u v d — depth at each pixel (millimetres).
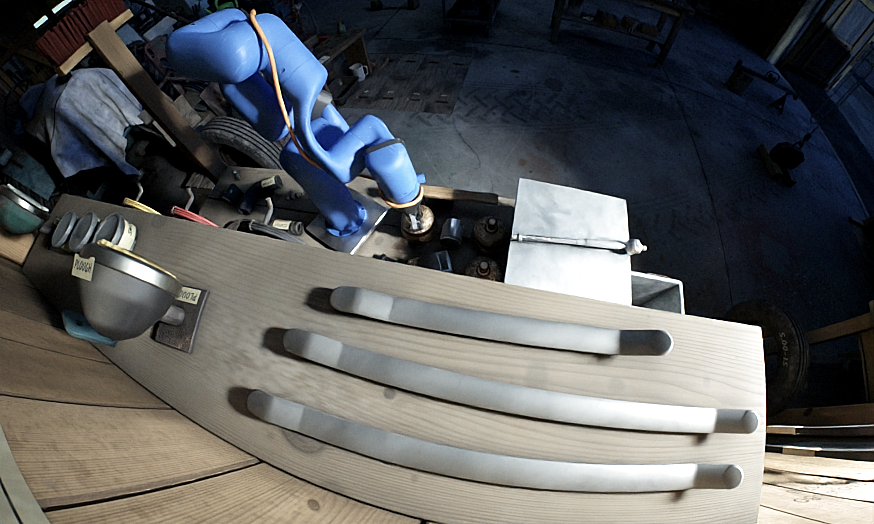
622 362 244
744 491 179
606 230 613
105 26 352
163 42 1375
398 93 2401
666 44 2419
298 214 847
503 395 229
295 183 900
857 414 543
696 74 2744
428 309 260
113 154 1321
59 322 230
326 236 794
